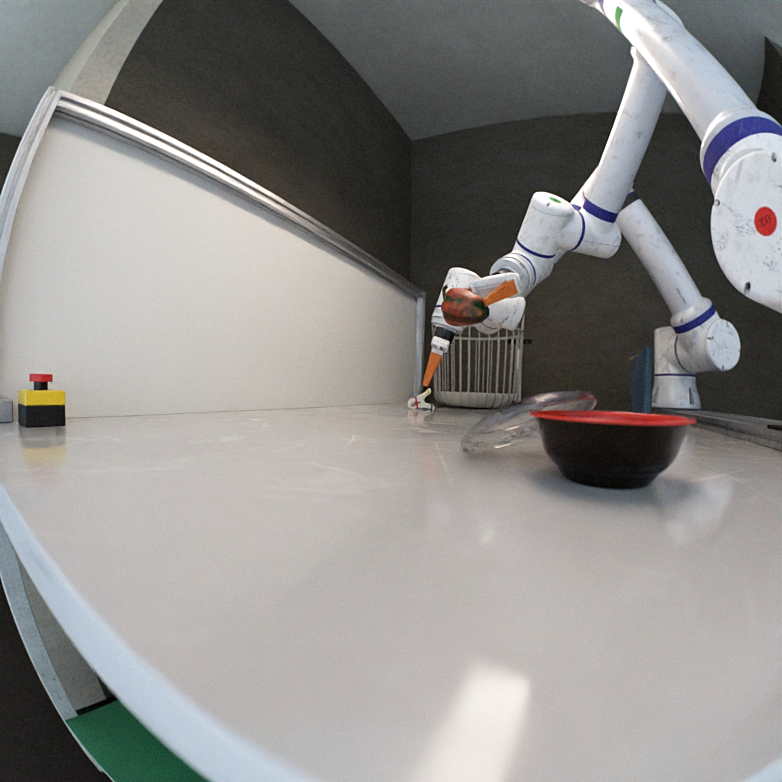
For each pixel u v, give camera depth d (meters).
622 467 0.230
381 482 0.279
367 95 1.806
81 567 0.107
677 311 0.930
